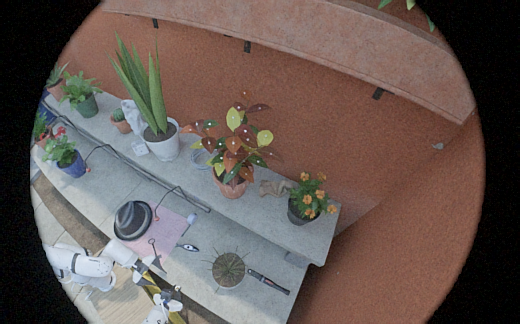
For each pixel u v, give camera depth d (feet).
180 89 3.388
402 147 2.247
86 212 3.892
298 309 4.295
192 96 3.376
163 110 2.981
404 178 2.529
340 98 2.216
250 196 3.444
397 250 2.027
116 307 3.148
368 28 1.272
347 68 1.551
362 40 1.348
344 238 3.826
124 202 4.141
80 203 3.986
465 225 1.247
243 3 1.533
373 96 2.002
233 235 3.992
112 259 2.485
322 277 3.923
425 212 1.851
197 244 3.817
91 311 4.090
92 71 4.384
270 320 3.180
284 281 3.577
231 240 3.930
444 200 1.638
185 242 3.813
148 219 3.981
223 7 1.627
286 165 3.514
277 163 3.593
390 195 2.790
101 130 4.000
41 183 5.912
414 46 1.197
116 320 3.015
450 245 1.326
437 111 1.406
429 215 1.768
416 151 2.186
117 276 3.466
